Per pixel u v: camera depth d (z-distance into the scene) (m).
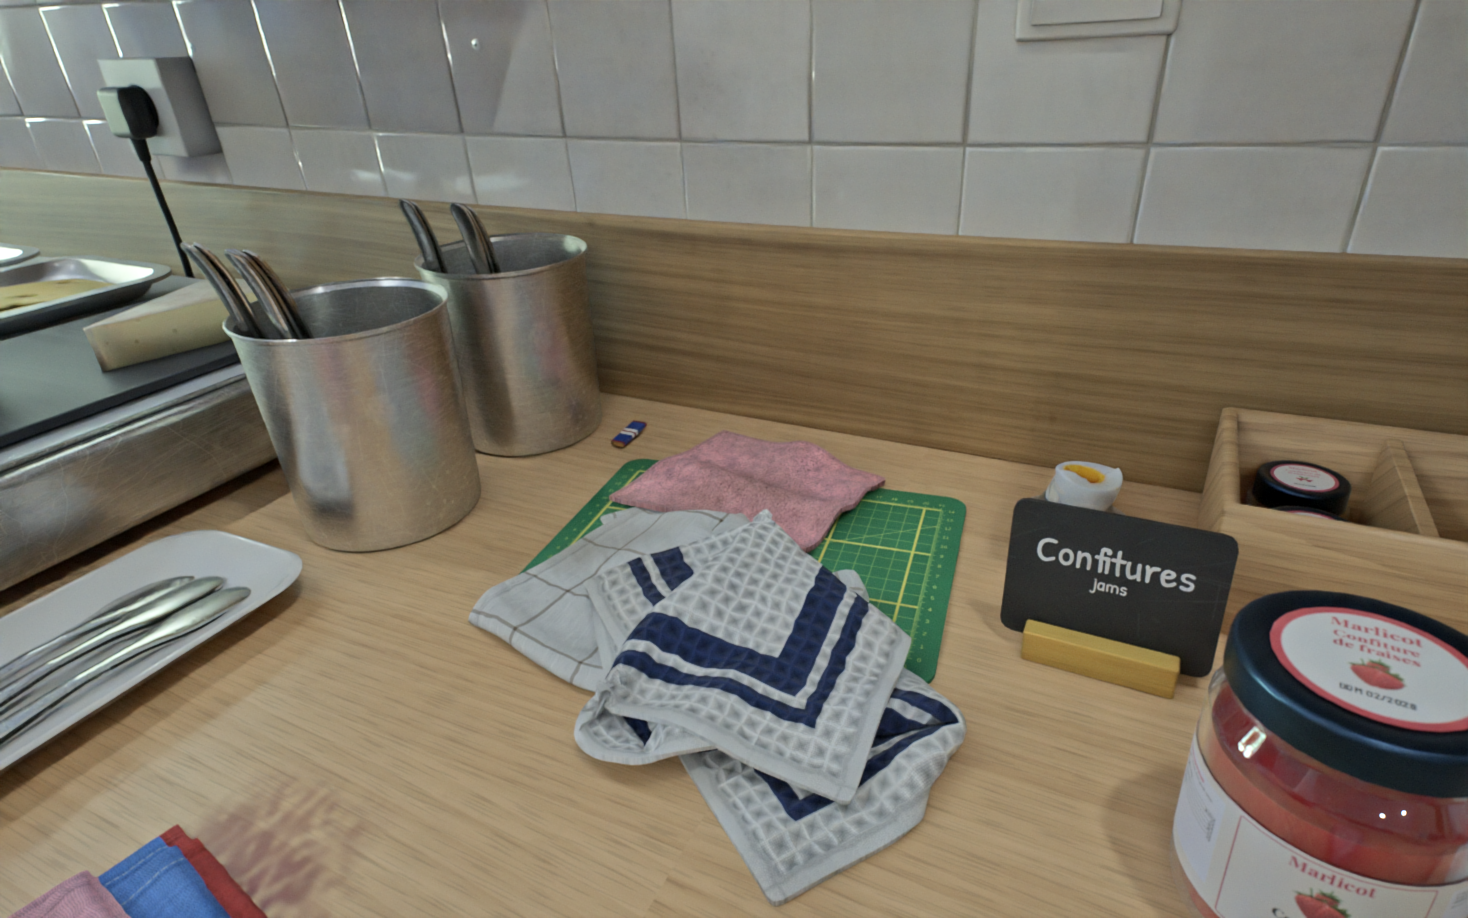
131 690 0.409
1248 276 0.475
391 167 0.740
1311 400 0.488
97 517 0.514
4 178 0.986
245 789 0.363
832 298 0.590
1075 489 0.482
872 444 0.616
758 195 0.597
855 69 0.533
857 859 0.315
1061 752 0.359
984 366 0.562
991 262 0.532
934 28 0.504
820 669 0.381
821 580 0.419
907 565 0.476
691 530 0.470
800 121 0.562
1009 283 0.532
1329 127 0.444
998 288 0.537
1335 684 0.243
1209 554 0.365
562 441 0.627
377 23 0.682
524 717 0.390
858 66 0.531
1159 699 0.384
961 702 0.386
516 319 0.574
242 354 0.472
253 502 0.582
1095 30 0.467
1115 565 0.384
